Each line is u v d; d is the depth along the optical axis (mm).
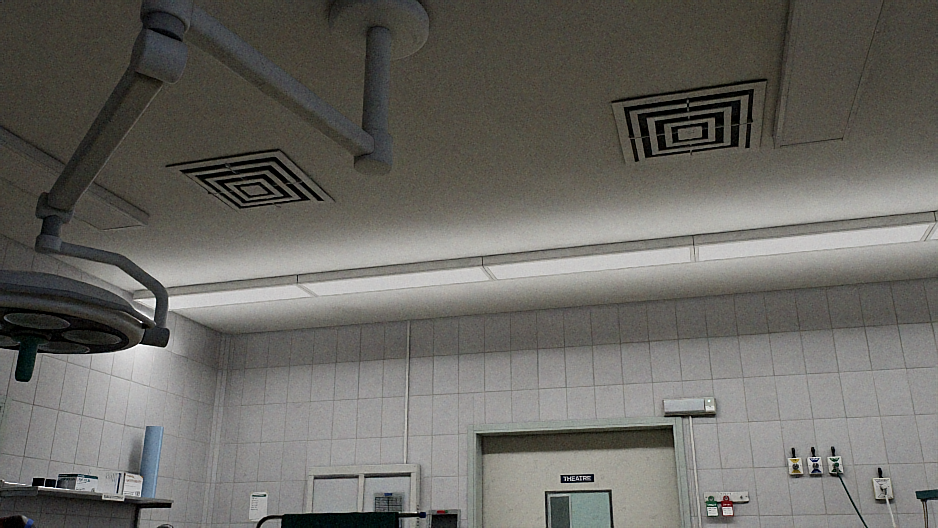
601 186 4072
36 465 4753
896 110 3382
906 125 3500
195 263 5128
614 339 5872
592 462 5784
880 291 5484
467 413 5989
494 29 2857
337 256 5014
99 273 5306
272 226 4557
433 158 3782
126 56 3007
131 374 5624
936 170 3909
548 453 5890
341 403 6291
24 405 4710
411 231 4630
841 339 5450
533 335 6050
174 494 5947
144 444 5512
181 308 5829
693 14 2780
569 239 4752
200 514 6218
